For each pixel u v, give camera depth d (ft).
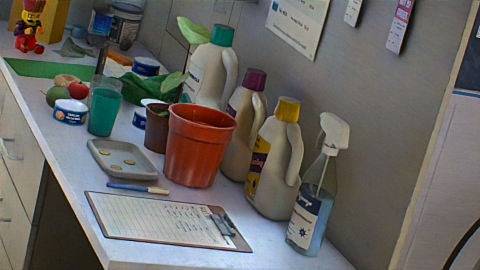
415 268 7.482
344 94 8.123
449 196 7.362
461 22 6.880
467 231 7.531
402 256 7.402
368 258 7.556
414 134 7.225
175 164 8.319
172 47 11.464
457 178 7.331
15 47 10.787
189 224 7.632
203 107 8.628
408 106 7.328
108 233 7.132
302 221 7.589
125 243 7.085
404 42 7.461
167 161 8.388
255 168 8.291
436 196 7.321
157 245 7.186
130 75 10.199
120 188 7.959
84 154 8.454
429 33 7.196
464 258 7.614
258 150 8.279
